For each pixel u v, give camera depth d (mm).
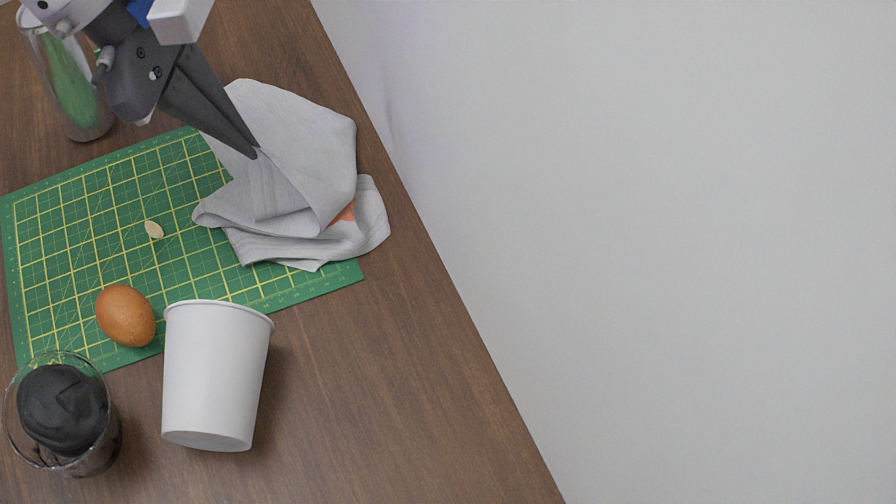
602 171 312
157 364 582
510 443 553
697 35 219
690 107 237
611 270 336
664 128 256
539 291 435
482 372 583
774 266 222
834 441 214
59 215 654
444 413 566
